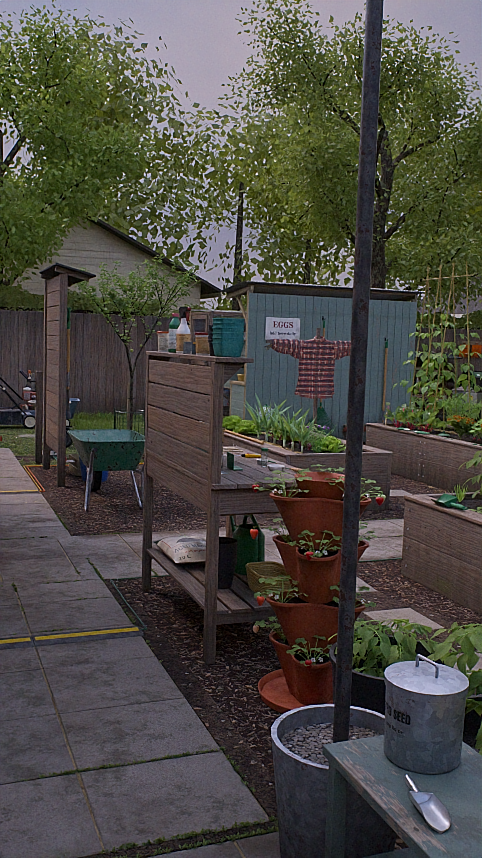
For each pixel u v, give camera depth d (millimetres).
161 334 4433
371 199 2063
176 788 2593
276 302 11063
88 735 2919
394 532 6270
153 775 2666
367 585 4854
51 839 2310
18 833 2332
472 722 2441
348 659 2177
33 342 14403
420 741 1834
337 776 1935
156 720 3050
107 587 4694
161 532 6026
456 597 4581
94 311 16286
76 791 2558
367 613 4346
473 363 17691
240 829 2388
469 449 7872
